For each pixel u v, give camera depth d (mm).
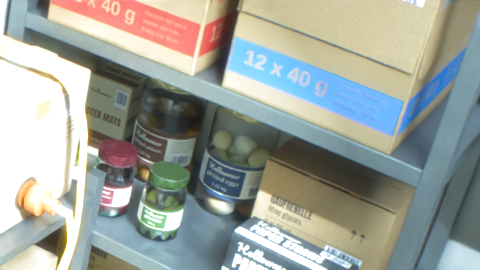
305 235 1803
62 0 1719
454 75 1708
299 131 1554
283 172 1782
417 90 1464
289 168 1774
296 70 1520
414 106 1495
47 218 1740
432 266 1885
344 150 1521
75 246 1894
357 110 1485
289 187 1786
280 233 1753
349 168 1795
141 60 1676
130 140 2112
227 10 1635
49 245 2374
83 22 1711
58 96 1645
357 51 1445
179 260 1832
